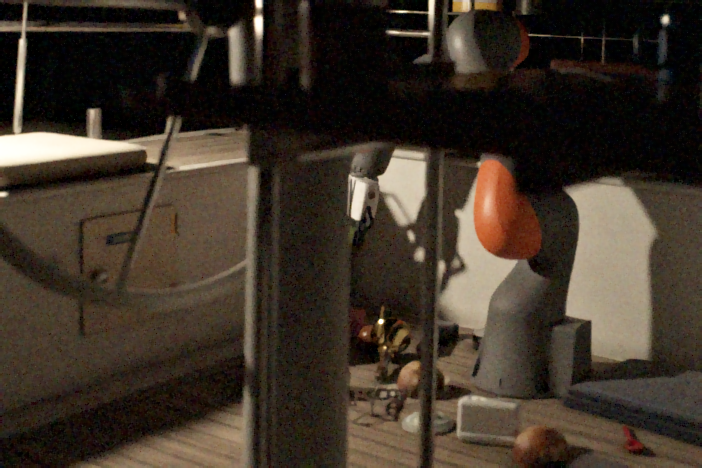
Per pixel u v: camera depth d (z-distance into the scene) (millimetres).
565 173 911
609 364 2502
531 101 966
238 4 1318
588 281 2597
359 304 2966
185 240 2446
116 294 1434
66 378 2201
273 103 941
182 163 2489
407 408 2182
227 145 2821
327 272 1413
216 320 2550
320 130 914
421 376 1568
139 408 2129
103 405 2137
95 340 2255
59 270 1357
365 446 1987
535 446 1906
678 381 2267
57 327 2172
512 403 2003
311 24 979
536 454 1901
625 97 903
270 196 1242
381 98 882
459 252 2783
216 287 1589
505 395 2264
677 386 2237
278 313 1400
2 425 2021
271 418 1273
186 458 1906
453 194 2780
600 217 2568
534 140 808
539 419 2149
